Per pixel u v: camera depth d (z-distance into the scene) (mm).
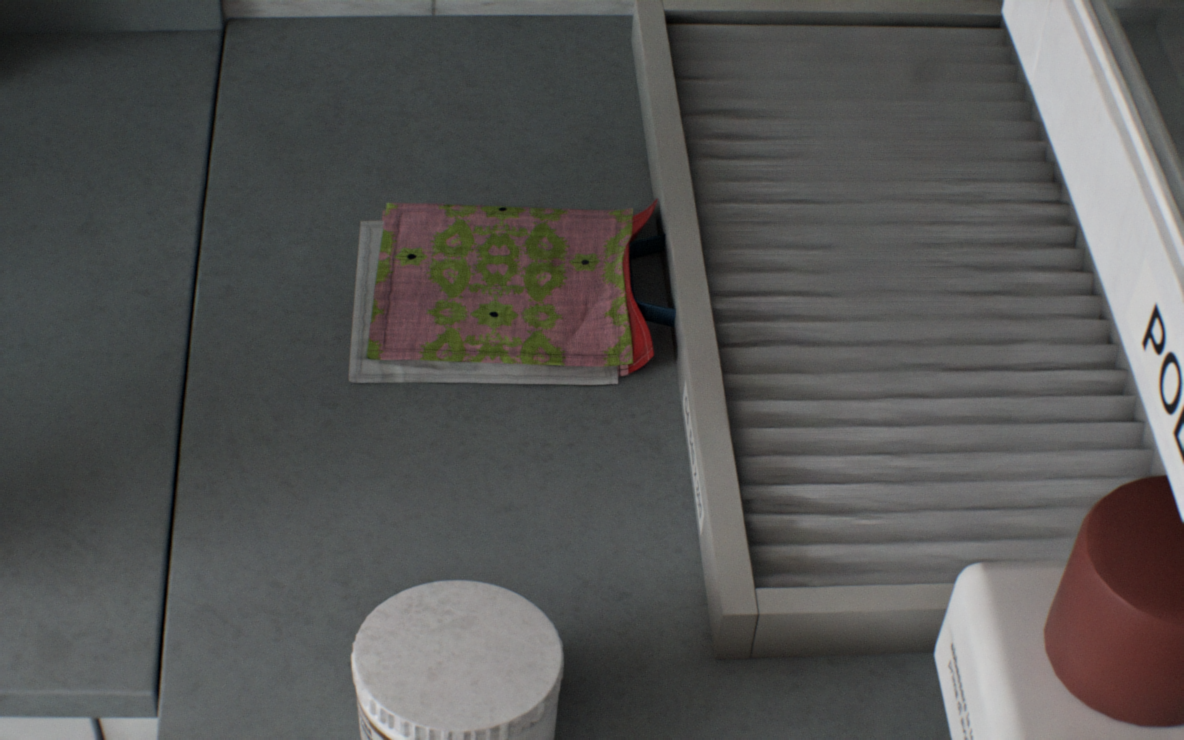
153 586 1259
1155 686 788
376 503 1316
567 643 1242
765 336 1395
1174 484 615
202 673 1213
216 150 1560
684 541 1304
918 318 1423
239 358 1403
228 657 1223
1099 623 783
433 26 1685
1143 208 640
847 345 1402
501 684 1110
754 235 1463
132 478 1321
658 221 1506
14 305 1431
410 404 1379
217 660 1221
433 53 1658
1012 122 1561
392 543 1293
